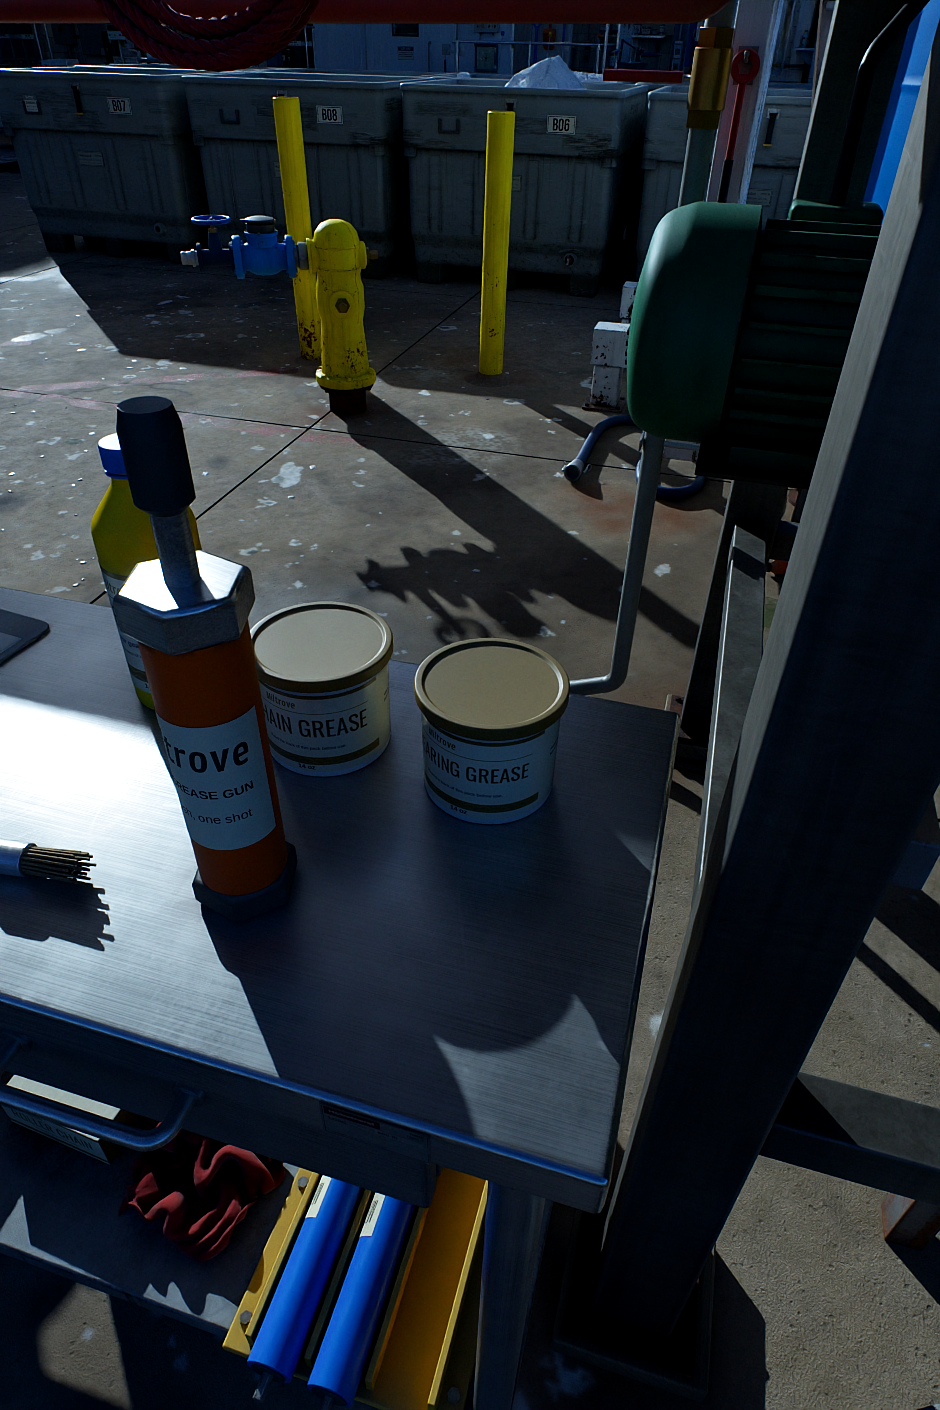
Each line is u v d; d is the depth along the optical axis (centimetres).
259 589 254.2
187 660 40.3
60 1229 96.6
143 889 53.7
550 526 290.9
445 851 56.7
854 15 118.0
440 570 265.4
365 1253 90.4
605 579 262.8
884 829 50.1
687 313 104.0
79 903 52.8
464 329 487.4
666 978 150.8
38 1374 104.7
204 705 42.0
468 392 400.2
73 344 449.8
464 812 58.3
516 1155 41.4
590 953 50.6
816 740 47.8
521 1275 58.9
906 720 45.4
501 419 372.4
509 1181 42.9
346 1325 85.2
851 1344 108.7
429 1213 97.9
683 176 137.1
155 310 508.1
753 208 106.3
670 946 156.2
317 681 56.3
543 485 317.7
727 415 115.0
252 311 510.5
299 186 384.2
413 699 69.7
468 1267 91.0
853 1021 144.8
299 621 62.4
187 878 54.5
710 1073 69.4
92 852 56.1
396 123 543.0
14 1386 103.8
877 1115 75.5
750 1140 73.6
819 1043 141.5
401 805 60.1
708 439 117.5
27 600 80.7
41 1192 99.6
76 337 460.2
